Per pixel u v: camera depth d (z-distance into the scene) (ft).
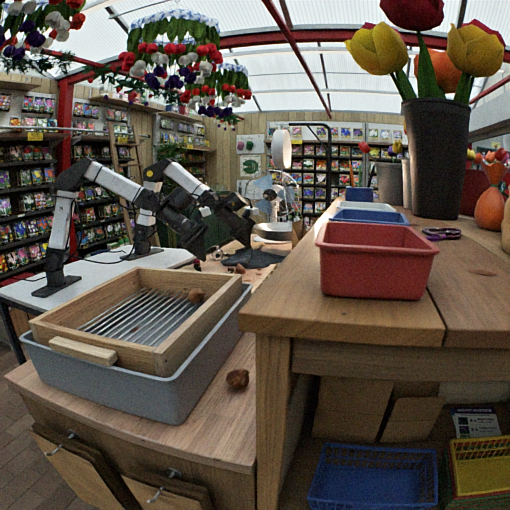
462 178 2.938
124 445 1.427
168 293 2.575
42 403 1.514
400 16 2.059
